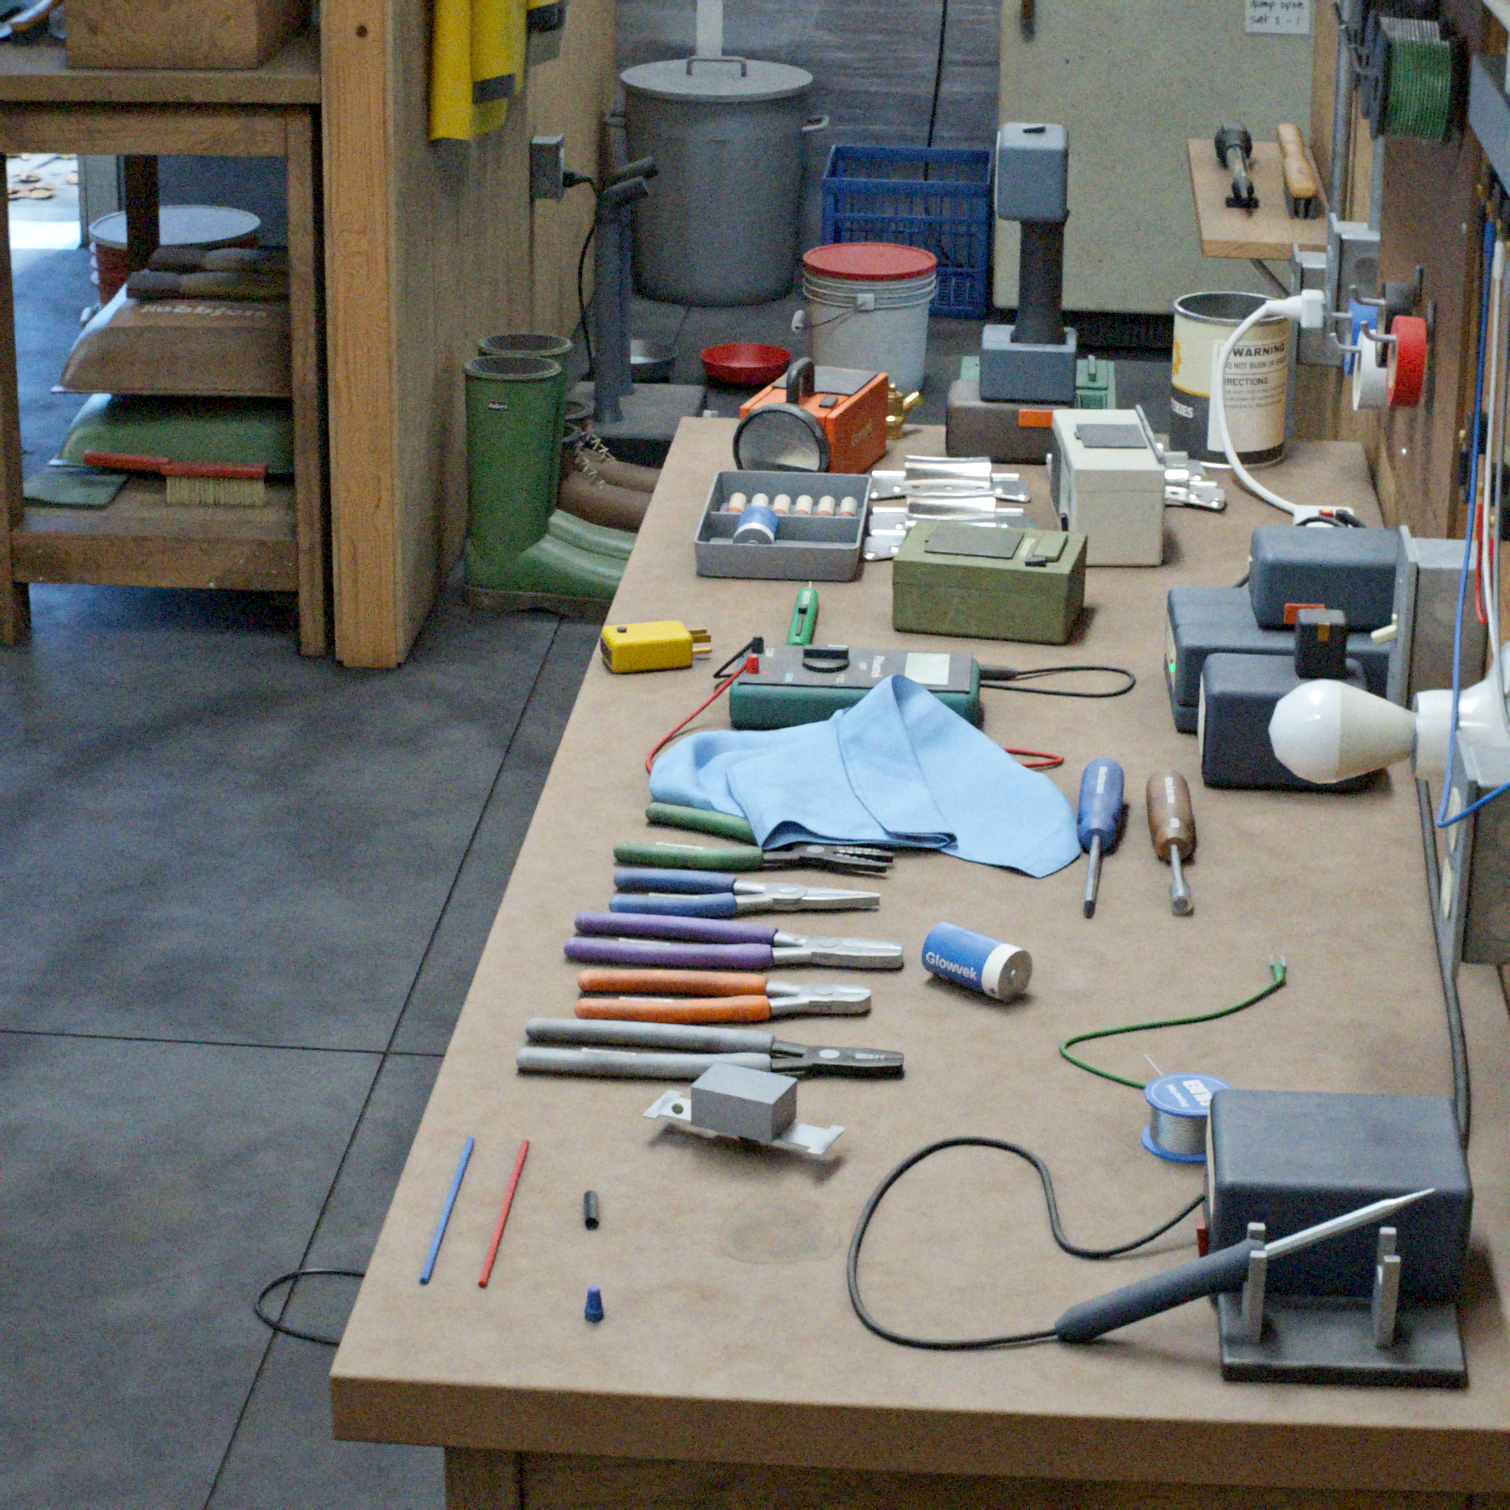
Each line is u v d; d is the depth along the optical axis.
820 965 2.184
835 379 3.129
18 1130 3.875
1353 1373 1.728
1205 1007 2.134
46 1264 3.601
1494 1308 1.801
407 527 5.233
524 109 6.209
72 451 5.510
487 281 5.885
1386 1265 1.725
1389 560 2.532
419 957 4.316
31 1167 3.796
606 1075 2.042
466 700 5.132
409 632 5.289
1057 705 2.606
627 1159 1.947
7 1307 3.518
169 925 4.390
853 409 3.078
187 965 4.283
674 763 2.420
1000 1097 2.022
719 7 7.427
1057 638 2.722
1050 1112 2.005
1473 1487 1.706
